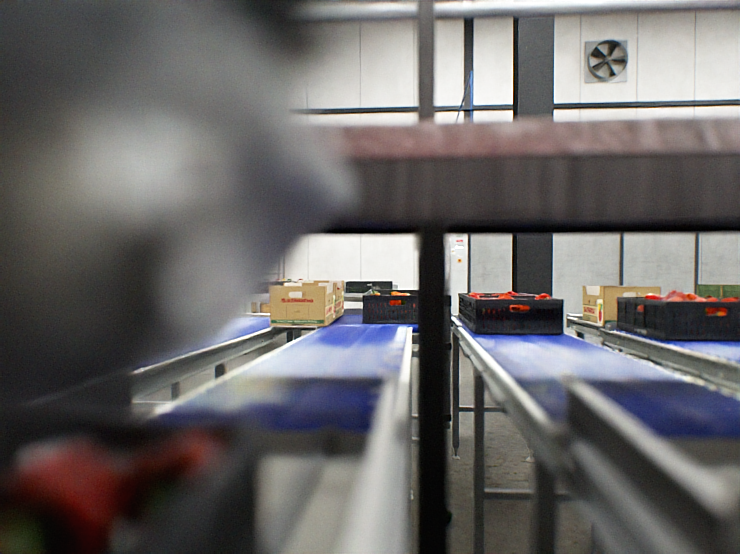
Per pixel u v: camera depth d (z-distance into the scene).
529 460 3.703
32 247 0.110
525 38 4.783
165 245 0.139
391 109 10.874
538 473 1.153
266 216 0.313
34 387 0.121
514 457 3.778
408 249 11.007
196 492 0.325
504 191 1.057
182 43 0.132
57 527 0.368
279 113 0.227
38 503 0.358
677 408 1.211
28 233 0.110
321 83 0.112
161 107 0.162
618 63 10.603
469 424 4.529
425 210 1.069
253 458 0.436
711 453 0.916
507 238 7.588
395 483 0.730
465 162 1.061
